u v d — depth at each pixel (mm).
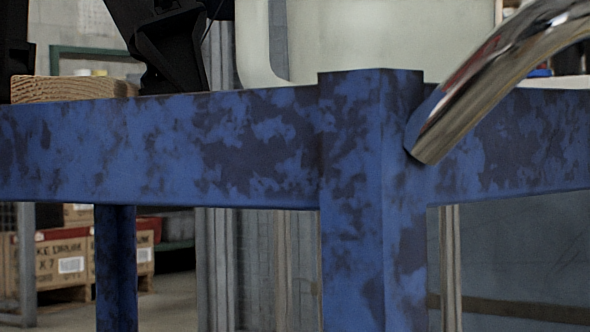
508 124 554
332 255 479
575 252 3078
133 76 6907
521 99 565
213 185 532
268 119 507
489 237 3256
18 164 638
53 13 6683
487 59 444
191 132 541
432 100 464
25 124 632
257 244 4079
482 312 3275
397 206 469
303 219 3924
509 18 447
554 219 3116
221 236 4121
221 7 934
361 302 469
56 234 5446
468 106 454
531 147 573
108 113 583
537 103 579
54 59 6620
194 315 5182
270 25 3997
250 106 514
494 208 3242
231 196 524
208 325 4184
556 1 441
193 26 868
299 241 3940
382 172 460
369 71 462
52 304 5678
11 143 642
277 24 3974
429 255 3399
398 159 470
